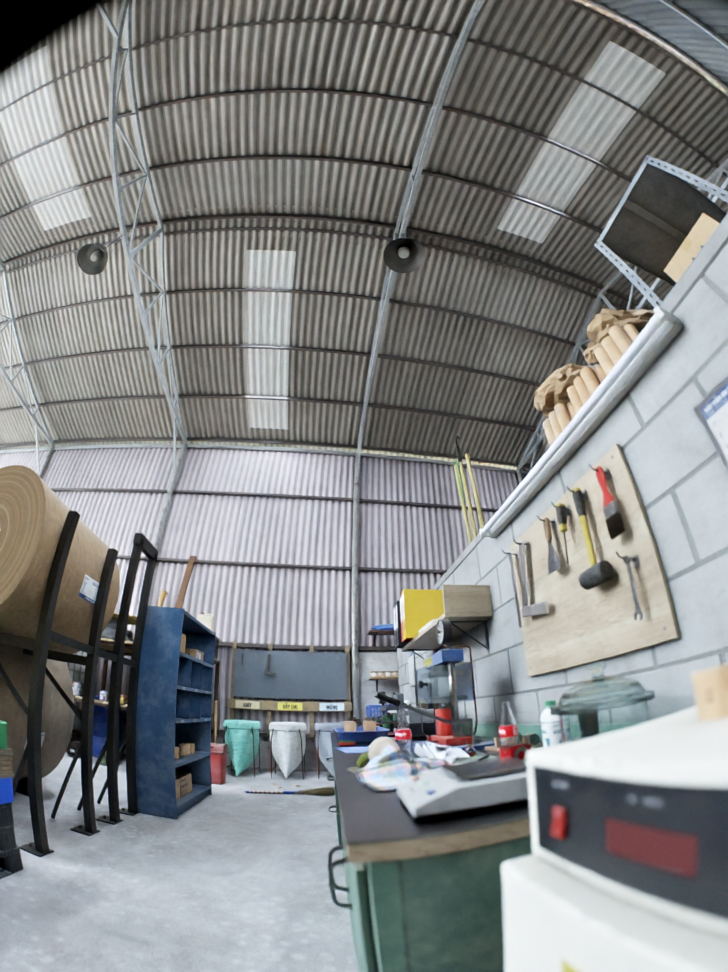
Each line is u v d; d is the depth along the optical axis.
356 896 0.396
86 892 0.680
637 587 0.857
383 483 7.020
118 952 0.429
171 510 5.759
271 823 2.251
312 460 6.892
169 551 5.445
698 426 0.686
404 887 0.369
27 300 3.169
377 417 6.699
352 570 6.043
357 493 6.661
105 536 5.212
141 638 2.428
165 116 1.597
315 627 5.599
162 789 2.026
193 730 3.055
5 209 1.480
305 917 1.007
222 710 4.689
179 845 1.513
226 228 3.586
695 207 0.874
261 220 3.692
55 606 1.388
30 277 2.900
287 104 1.971
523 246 4.331
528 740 1.107
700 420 0.666
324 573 6.014
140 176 2.327
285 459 6.744
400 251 3.033
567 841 0.281
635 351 0.782
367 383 5.975
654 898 0.163
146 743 2.142
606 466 0.988
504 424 7.034
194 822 1.979
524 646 1.397
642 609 0.833
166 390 5.001
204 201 3.107
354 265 4.501
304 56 1.348
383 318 4.439
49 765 1.636
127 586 2.271
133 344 4.630
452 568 2.353
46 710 1.652
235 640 5.195
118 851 1.173
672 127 1.789
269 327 5.051
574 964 0.161
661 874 0.168
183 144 2.112
